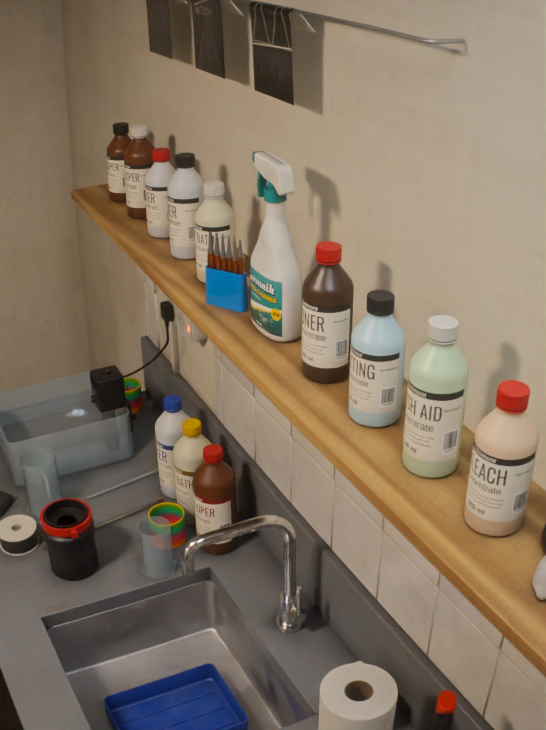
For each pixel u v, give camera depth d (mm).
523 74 893
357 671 1253
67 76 2555
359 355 1107
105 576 1767
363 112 1193
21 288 2812
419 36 1037
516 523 946
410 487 1036
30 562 1798
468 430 1139
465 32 958
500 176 973
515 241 978
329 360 1224
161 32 1644
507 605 857
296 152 1392
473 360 1103
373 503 1036
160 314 2210
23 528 1831
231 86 1549
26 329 2881
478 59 952
